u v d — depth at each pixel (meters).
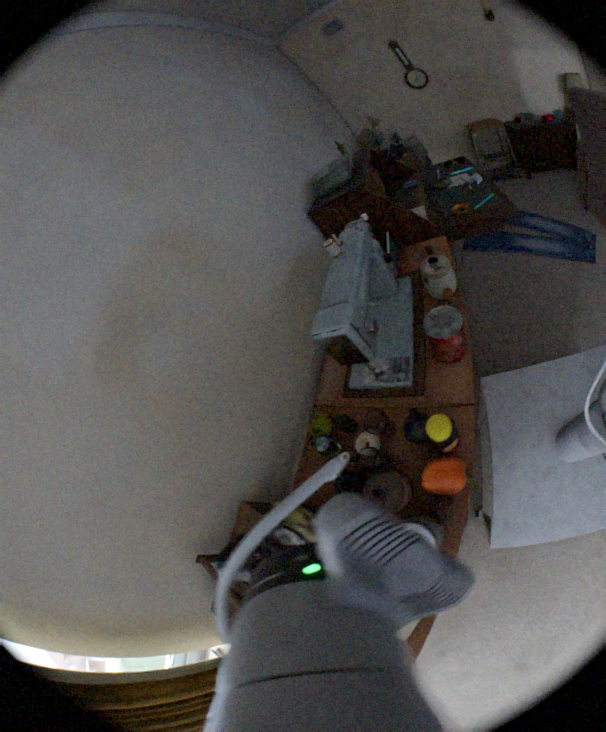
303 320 0.714
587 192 0.501
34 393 0.191
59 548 0.148
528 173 1.050
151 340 0.369
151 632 0.187
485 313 1.103
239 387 0.513
